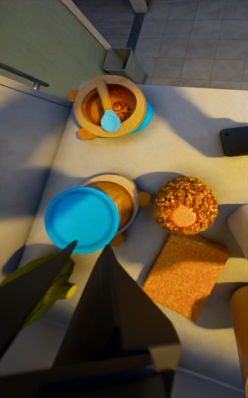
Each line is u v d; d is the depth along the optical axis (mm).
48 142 273
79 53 858
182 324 211
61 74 783
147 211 243
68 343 54
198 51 1303
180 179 189
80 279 240
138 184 253
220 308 208
